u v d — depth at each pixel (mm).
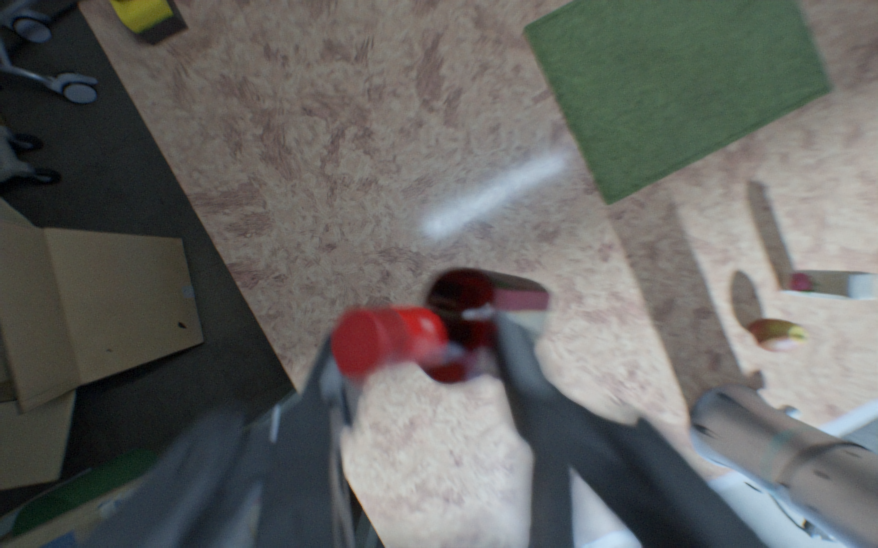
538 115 539
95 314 955
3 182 1309
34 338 755
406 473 573
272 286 546
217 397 1386
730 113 542
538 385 85
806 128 551
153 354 1119
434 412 567
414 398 564
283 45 522
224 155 531
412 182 541
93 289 961
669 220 556
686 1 529
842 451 406
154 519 55
